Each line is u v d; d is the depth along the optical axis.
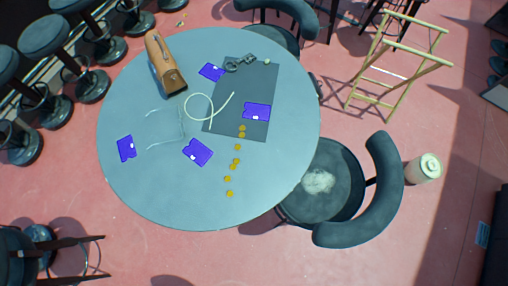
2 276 0.688
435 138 1.822
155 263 1.536
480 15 2.467
